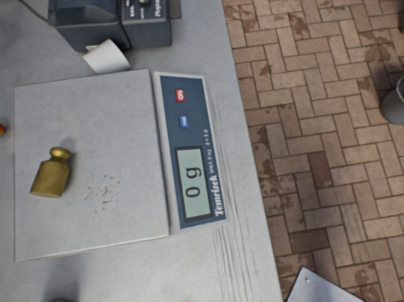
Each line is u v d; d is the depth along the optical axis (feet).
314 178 4.456
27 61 1.614
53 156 1.083
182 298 1.344
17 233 1.095
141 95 1.237
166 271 1.370
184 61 1.633
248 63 4.902
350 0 5.248
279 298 1.352
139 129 1.201
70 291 1.341
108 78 1.253
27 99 1.223
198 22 1.696
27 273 1.356
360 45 5.034
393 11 5.211
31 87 1.236
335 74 4.886
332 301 4.006
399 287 4.108
